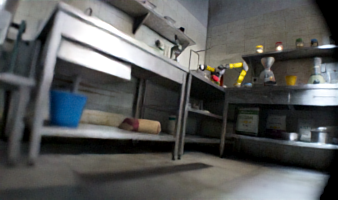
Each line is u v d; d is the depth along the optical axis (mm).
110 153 1438
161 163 1341
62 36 940
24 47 1307
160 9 2358
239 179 1125
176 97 2624
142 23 1961
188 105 1773
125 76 1231
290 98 1590
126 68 1235
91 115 1712
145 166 1181
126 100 1996
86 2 1645
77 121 1062
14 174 668
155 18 1989
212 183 981
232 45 2819
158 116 2364
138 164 1208
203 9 3155
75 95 1011
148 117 2237
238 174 1270
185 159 1649
